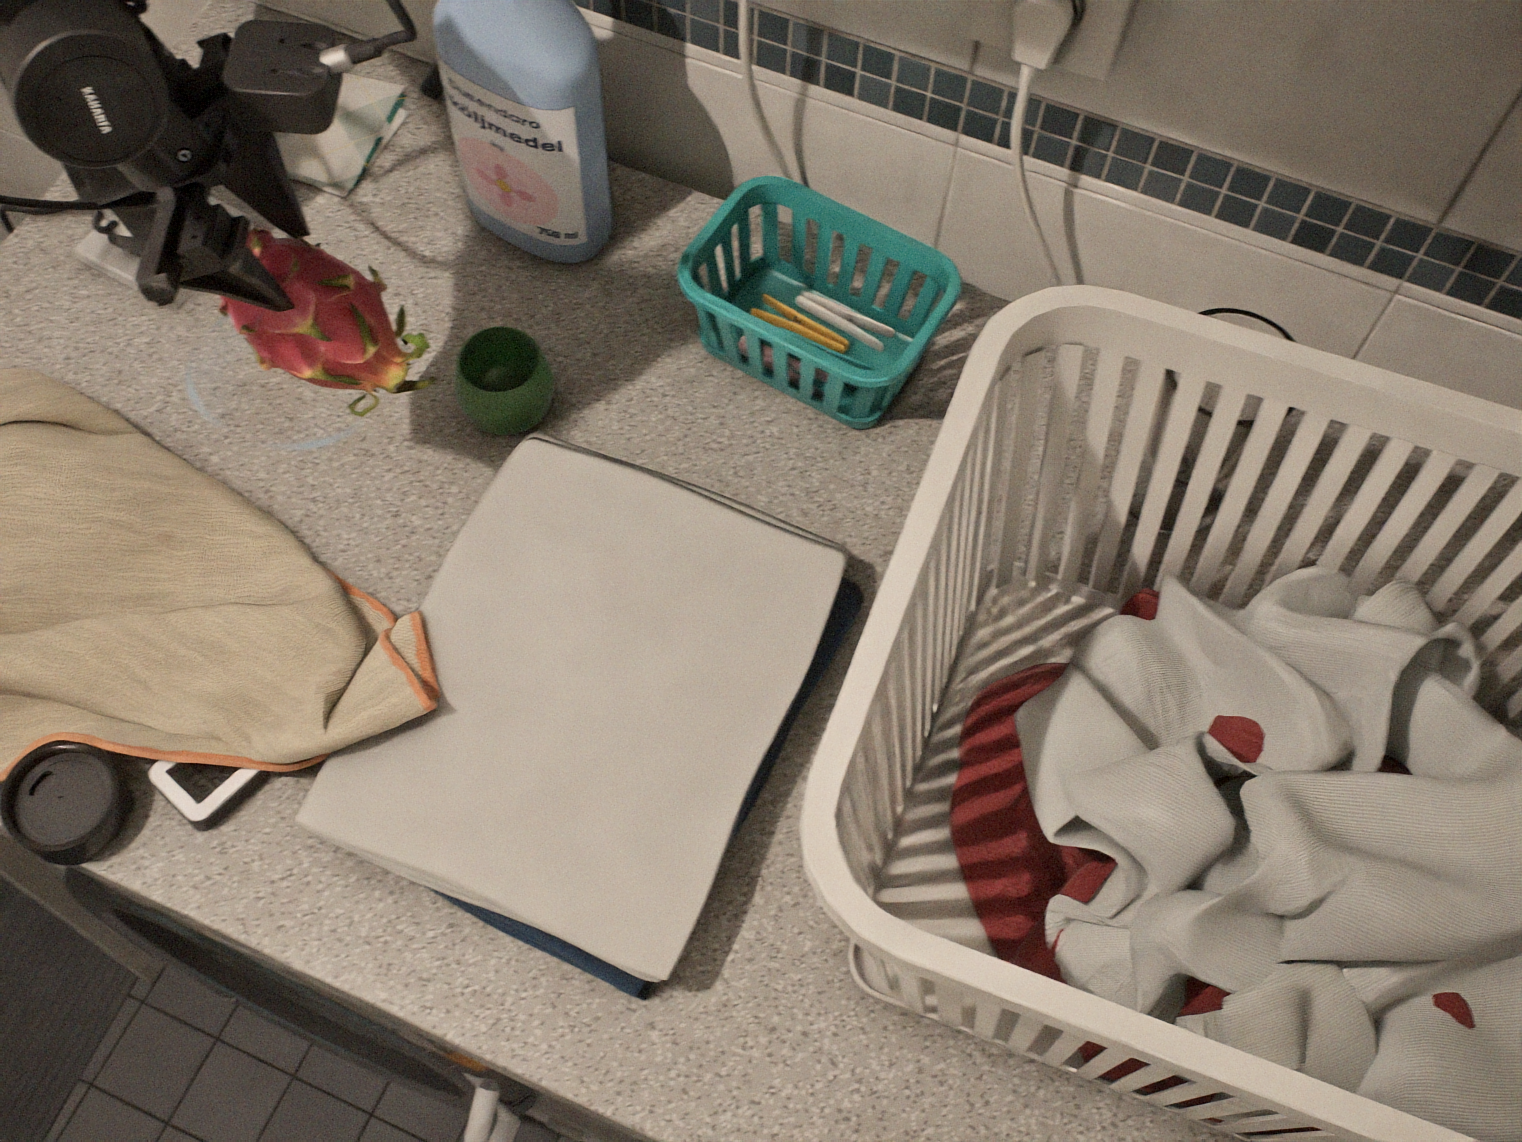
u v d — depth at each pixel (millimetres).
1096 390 828
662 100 1114
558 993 853
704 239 1002
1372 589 977
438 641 901
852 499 1004
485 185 1055
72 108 634
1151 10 879
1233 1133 809
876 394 1041
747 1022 847
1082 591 963
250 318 830
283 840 892
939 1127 822
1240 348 768
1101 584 952
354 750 870
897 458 1020
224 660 915
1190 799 774
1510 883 753
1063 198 1028
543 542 933
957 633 919
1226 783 841
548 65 931
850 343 1060
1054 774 818
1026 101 901
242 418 1029
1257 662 831
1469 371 1004
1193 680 875
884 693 717
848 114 1048
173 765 897
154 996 1739
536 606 912
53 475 931
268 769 893
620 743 872
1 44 635
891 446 1024
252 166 811
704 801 857
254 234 840
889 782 813
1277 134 913
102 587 938
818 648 931
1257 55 874
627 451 1020
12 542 916
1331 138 900
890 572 706
